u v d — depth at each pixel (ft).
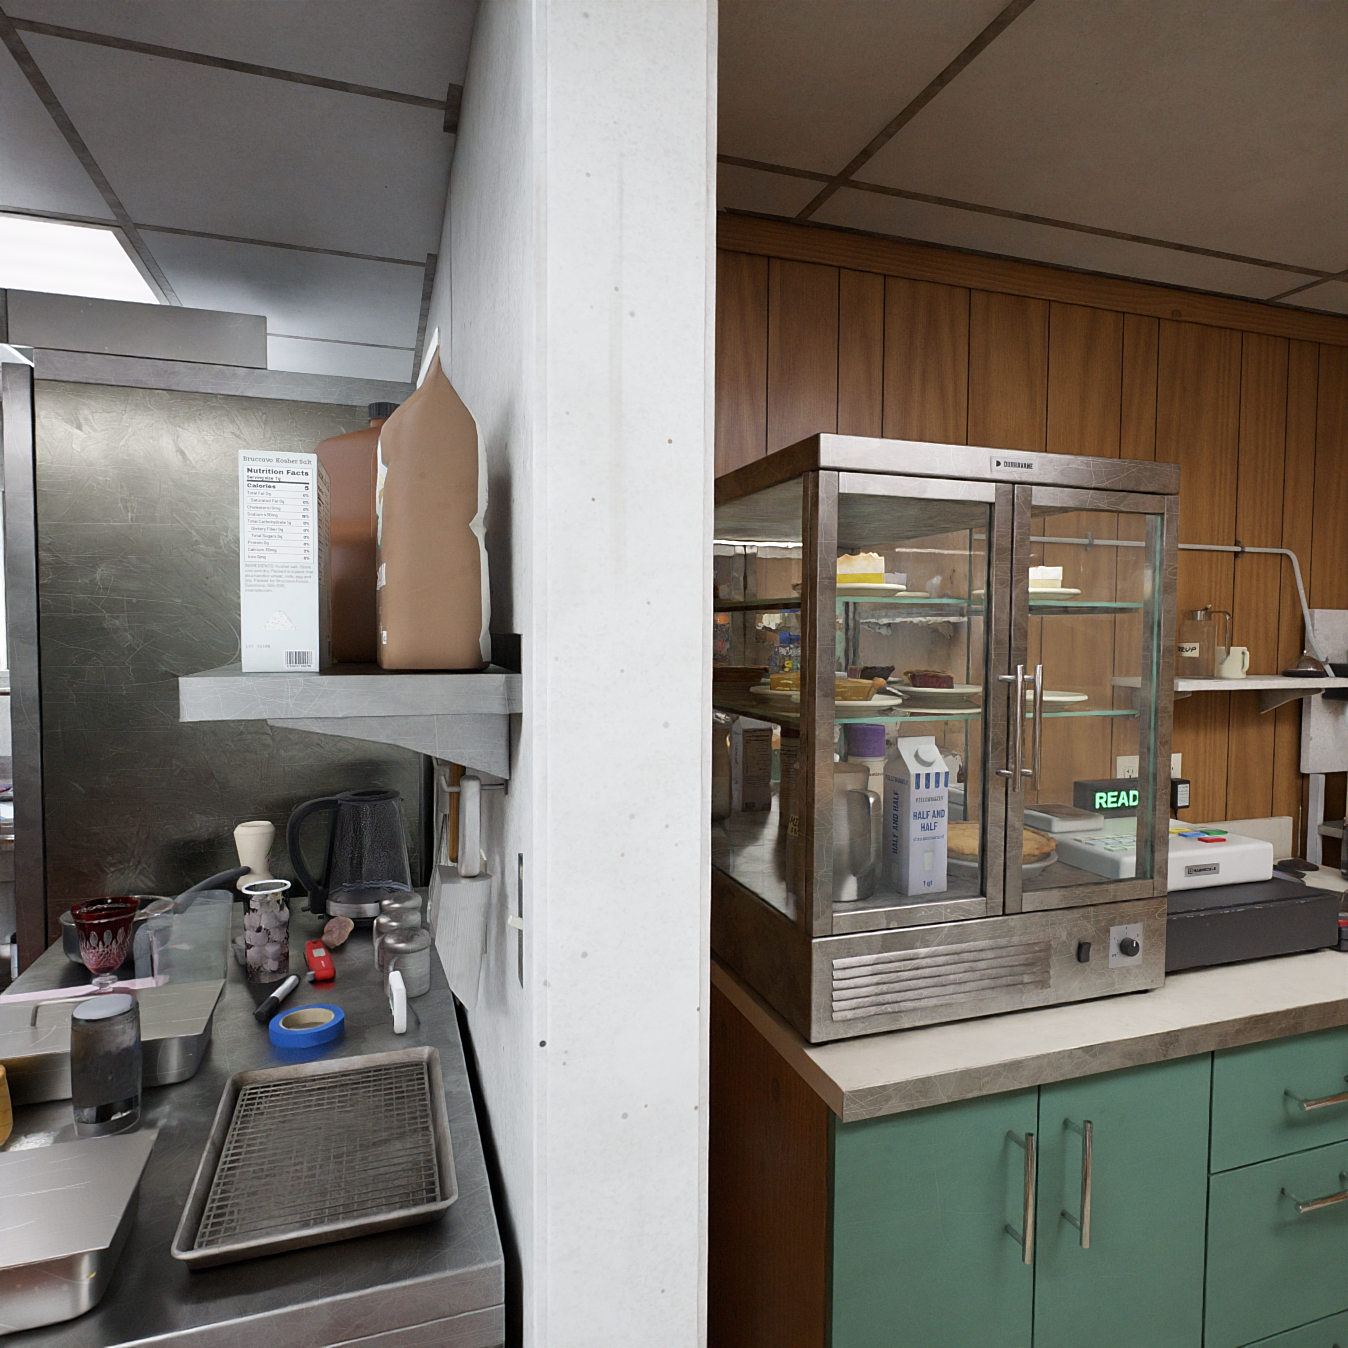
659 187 2.193
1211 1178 4.226
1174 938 4.545
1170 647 4.300
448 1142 2.999
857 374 5.736
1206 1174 4.215
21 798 5.710
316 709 2.362
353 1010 4.226
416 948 4.362
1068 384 6.282
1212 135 4.503
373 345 7.983
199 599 5.978
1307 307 6.905
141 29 3.781
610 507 2.189
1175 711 6.741
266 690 2.321
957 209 5.345
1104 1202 4.016
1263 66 3.963
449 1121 3.279
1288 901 4.835
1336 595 7.246
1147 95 4.179
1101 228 5.584
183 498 5.921
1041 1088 3.870
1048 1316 3.940
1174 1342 4.196
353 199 5.238
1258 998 4.354
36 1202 2.467
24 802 5.716
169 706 5.949
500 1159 3.170
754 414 5.515
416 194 5.168
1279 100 4.209
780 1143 4.008
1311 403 7.059
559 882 2.189
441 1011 4.221
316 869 6.294
